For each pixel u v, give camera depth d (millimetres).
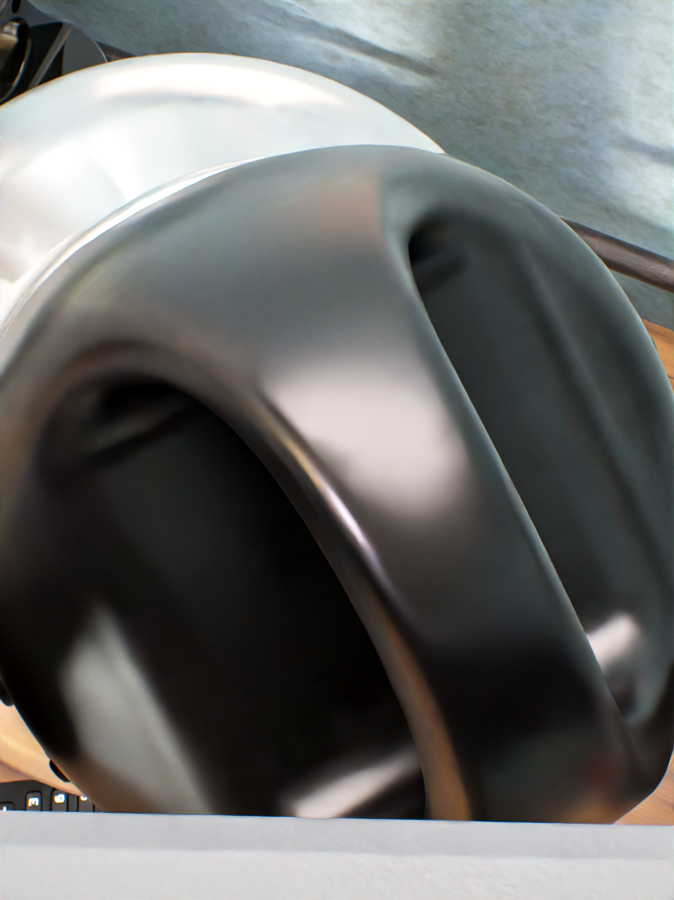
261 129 200
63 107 201
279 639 143
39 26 562
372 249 126
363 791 144
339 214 130
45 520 142
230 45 841
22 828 102
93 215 194
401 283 124
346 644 144
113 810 148
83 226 194
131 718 145
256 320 124
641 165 774
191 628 142
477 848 101
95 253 144
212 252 131
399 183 135
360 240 127
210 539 142
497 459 120
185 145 198
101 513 140
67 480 140
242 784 144
